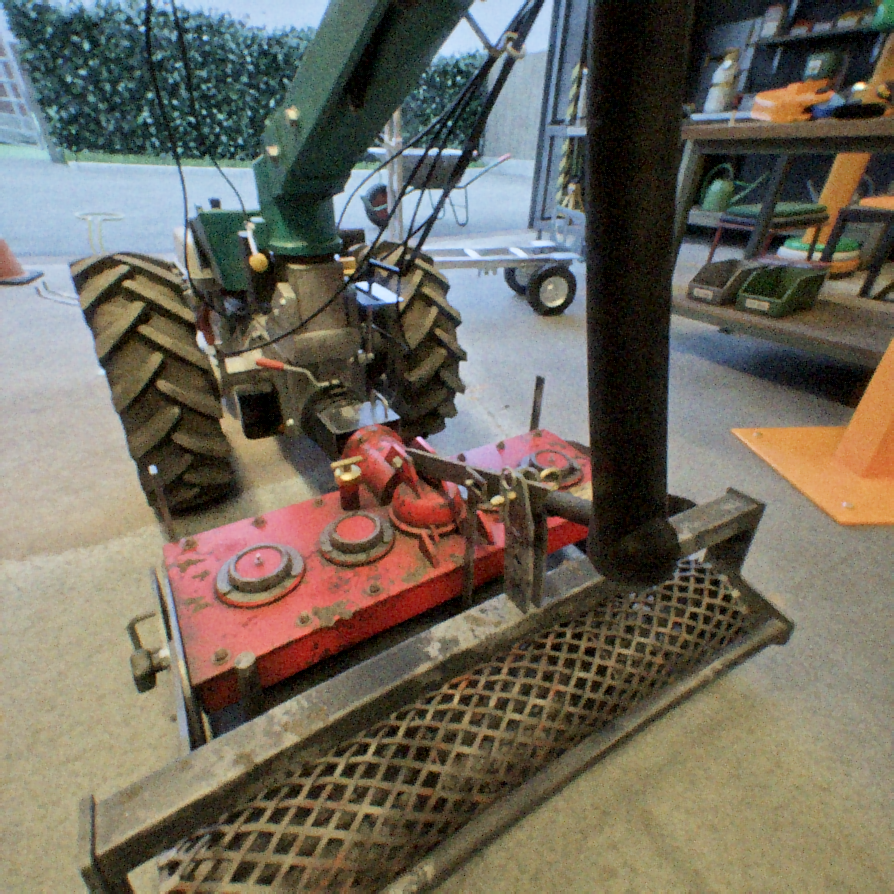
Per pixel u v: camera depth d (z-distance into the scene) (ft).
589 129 0.264
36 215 15.416
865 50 12.591
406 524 2.672
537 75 32.310
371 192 16.150
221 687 2.086
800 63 13.565
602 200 0.266
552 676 2.695
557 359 7.382
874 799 2.651
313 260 3.360
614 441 0.301
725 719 2.918
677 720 2.896
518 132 34.599
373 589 2.339
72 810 2.527
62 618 3.415
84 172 25.346
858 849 2.479
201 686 2.035
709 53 15.058
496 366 7.130
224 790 1.630
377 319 5.121
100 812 1.565
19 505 4.370
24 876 2.341
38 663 3.153
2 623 3.394
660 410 0.306
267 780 1.715
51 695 2.987
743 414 5.979
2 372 6.509
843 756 2.804
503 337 8.159
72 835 2.449
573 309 9.487
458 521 2.701
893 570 3.941
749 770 2.712
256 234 3.276
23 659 3.178
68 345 7.318
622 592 2.884
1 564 3.817
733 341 8.031
